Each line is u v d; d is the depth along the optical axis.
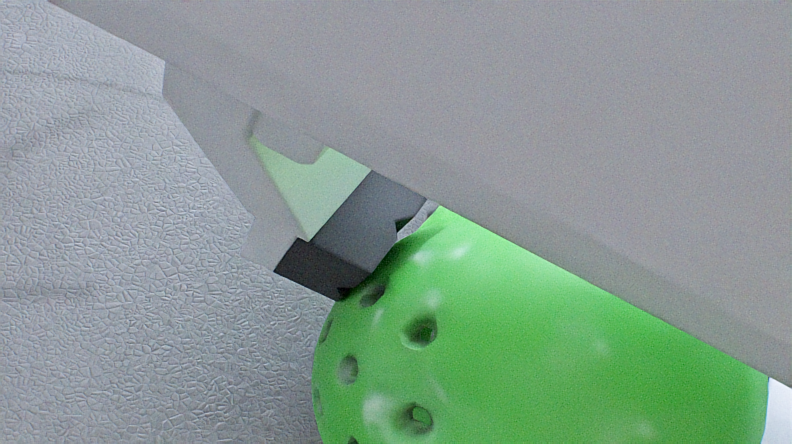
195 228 0.108
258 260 0.077
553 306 0.062
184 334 0.101
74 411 0.090
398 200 0.074
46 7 0.113
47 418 0.088
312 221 0.065
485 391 0.059
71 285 0.097
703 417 0.059
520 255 0.067
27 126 0.104
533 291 0.063
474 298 0.064
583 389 0.058
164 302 0.102
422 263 0.072
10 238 0.096
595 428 0.057
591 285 0.063
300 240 0.067
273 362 0.104
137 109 0.113
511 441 0.058
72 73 0.110
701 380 0.060
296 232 0.065
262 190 0.059
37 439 0.087
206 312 0.103
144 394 0.095
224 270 0.107
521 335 0.060
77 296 0.097
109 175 0.106
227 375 0.101
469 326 0.062
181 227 0.107
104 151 0.107
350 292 0.079
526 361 0.059
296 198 0.061
